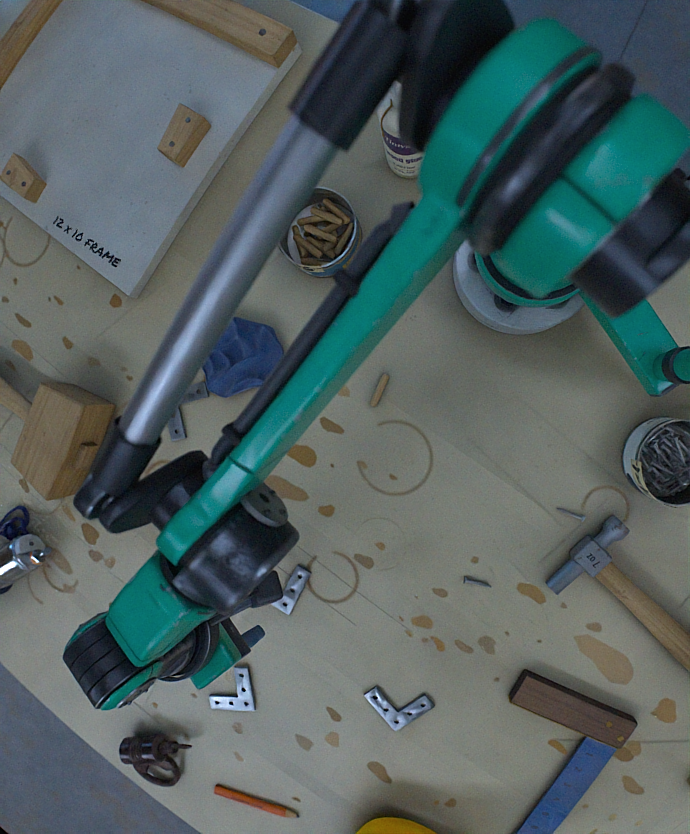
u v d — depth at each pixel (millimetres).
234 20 497
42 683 622
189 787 591
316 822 564
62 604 609
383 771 546
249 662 568
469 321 511
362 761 550
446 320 515
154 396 155
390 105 402
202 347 147
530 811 520
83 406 522
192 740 586
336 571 546
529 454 507
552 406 501
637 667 496
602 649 501
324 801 561
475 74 107
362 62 103
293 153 115
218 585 197
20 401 569
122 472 173
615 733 486
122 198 551
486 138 111
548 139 104
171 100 537
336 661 550
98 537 594
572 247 113
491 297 461
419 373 522
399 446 529
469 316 511
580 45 106
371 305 148
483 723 525
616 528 473
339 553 544
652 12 1217
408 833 500
